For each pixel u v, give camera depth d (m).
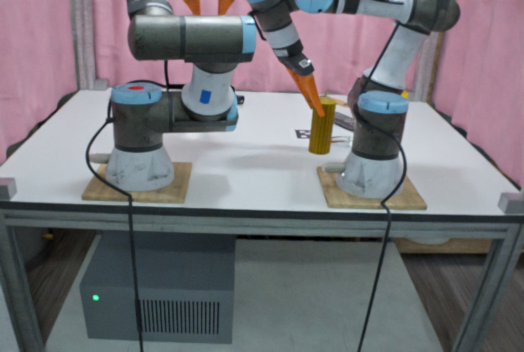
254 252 1.871
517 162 1.148
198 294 1.345
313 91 1.144
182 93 0.964
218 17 0.786
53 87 1.473
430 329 1.511
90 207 0.988
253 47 0.793
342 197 1.029
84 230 2.374
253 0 1.022
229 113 0.995
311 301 1.624
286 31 1.063
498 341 1.772
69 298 1.580
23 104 1.273
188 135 1.342
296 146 1.302
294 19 1.656
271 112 1.546
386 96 1.004
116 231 1.585
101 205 0.986
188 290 1.338
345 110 1.597
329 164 1.053
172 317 1.381
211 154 1.232
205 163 1.182
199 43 0.774
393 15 0.934
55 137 1.294
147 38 0.757
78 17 1.578
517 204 0.999
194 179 1.103
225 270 1.424
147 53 0.772
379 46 1.687
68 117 1.438
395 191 0.960
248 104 1.610
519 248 1.060
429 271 2.178
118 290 1.337
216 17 0.786
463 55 1.494
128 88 0.979
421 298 2.004
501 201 1.023
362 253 1.890
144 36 0.755
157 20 0.764
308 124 1.460
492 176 1.181
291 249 1.899
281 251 1.884
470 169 1.214
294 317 1.550
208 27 0.772
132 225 0.958
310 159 1.229
